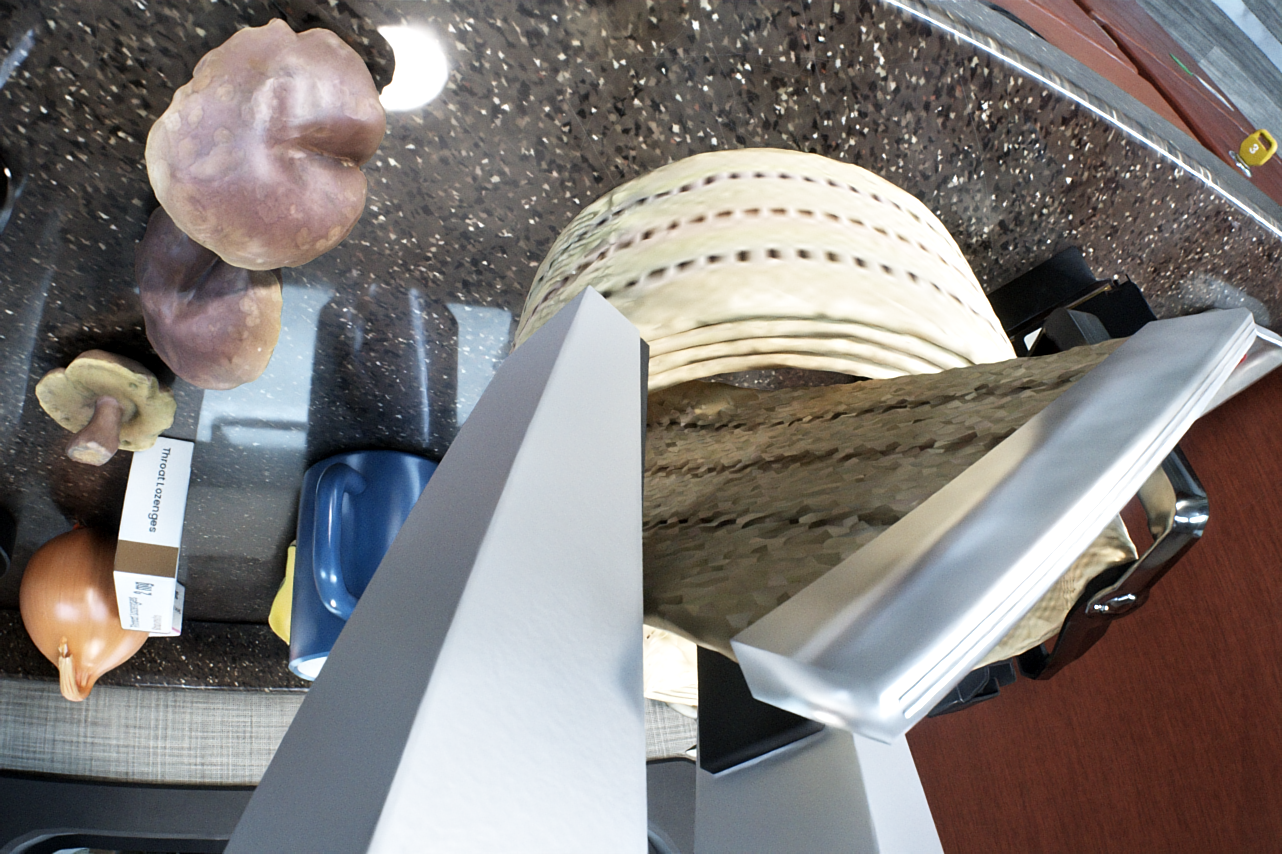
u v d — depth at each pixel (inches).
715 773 2.20
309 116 5.60
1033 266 10.83
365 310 9.35
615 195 4.97
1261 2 42.73
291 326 9.33
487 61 6.51
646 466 3.83
